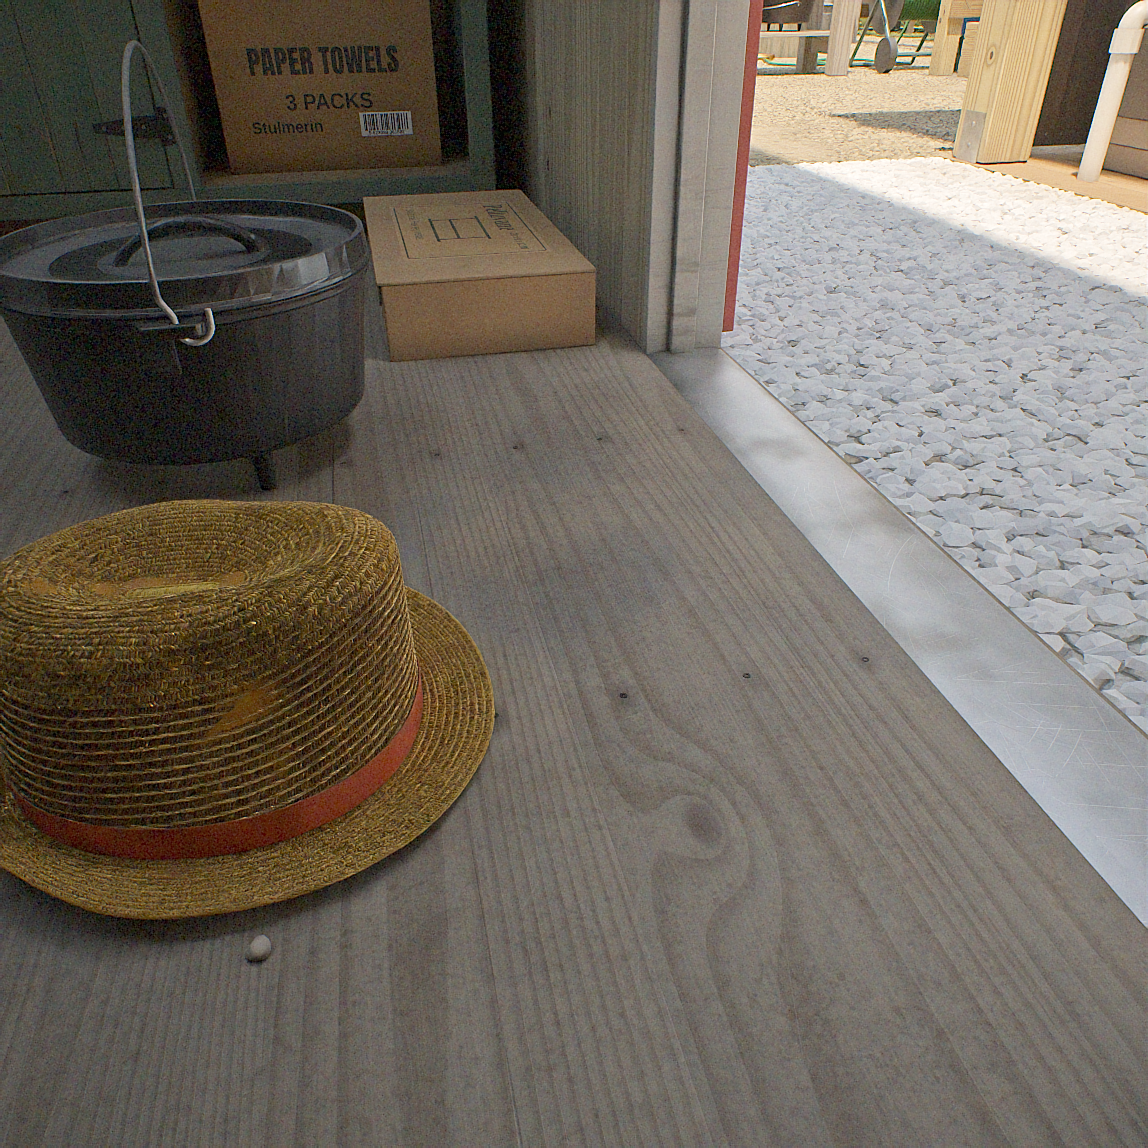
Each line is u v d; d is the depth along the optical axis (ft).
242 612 1.524
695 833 1.657
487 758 1.822
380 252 4.013
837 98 12.646
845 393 3.476
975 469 2.939
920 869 1.584
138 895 1.496
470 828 1.670
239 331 2.421
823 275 4.877
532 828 1.668
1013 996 1.383
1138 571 2.395
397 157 5.772
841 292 4.649
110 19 4.756
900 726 1.890
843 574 2.373
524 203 4.909
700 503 2.715
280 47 5.325
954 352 3.838
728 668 2.057
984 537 2.550
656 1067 1.296
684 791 1.743
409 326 3.709
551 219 5.366
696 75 3.240
